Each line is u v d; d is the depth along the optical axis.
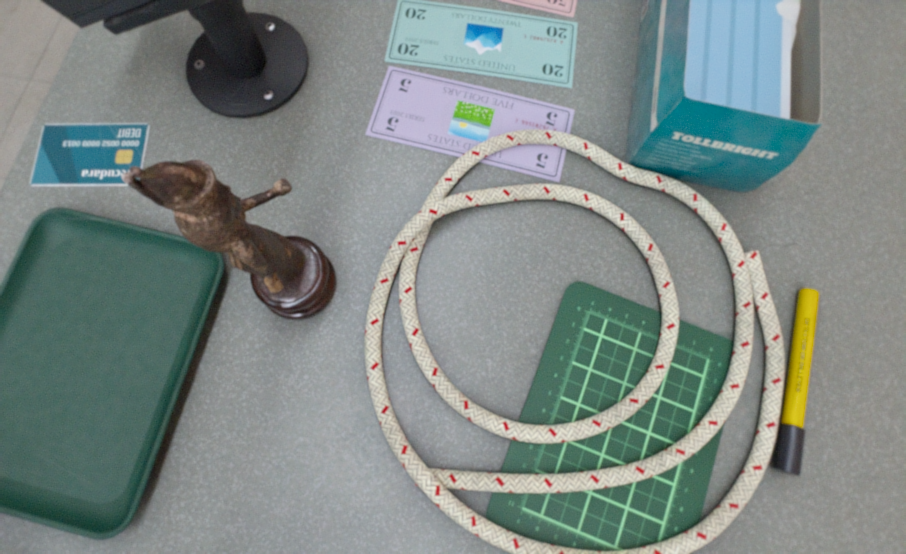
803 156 0.432
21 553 0.344
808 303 0.385
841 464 0.366
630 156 0.411
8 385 0.369
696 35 0.395
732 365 0.373
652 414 0.371
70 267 0.393
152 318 0.384
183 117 0.434
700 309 0.396
